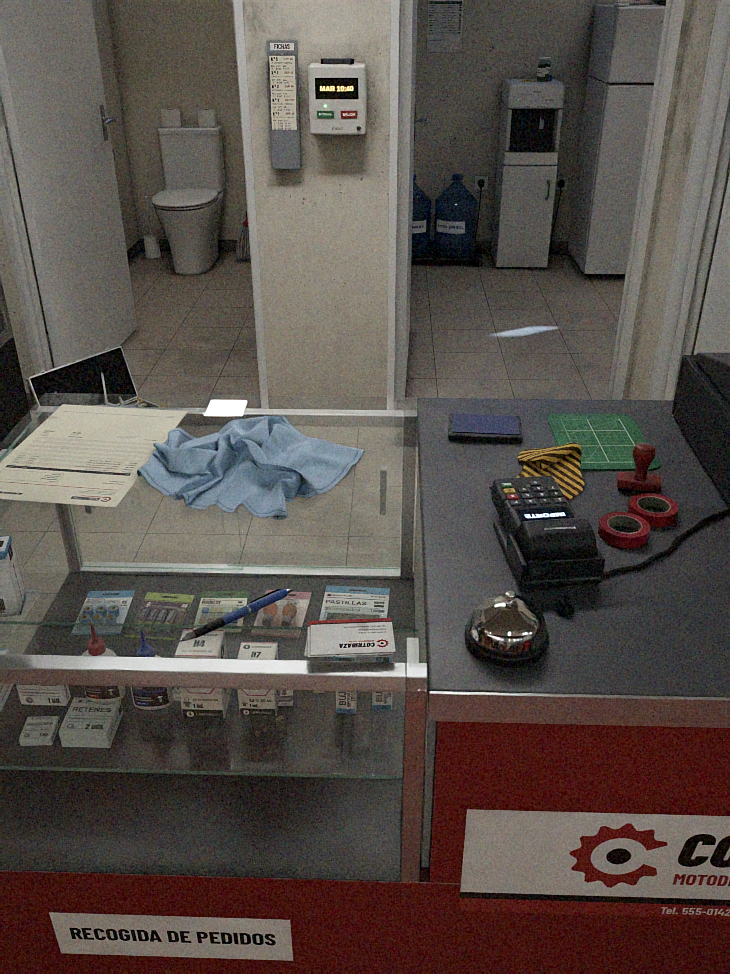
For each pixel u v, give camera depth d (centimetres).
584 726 88.3
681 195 288.8
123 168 546.4
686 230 289.8
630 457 123.0
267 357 348.8
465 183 557.0
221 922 106.9
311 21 288.3
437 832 97.3
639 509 108.4
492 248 566.0
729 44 261.3
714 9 261.0
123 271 428.2
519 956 108.4
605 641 88.8
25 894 105.6
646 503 111.5
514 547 97.2
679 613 92.8
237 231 577.5
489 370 400.7
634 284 328.7
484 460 123.0
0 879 104.3
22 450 126.1
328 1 285.2
